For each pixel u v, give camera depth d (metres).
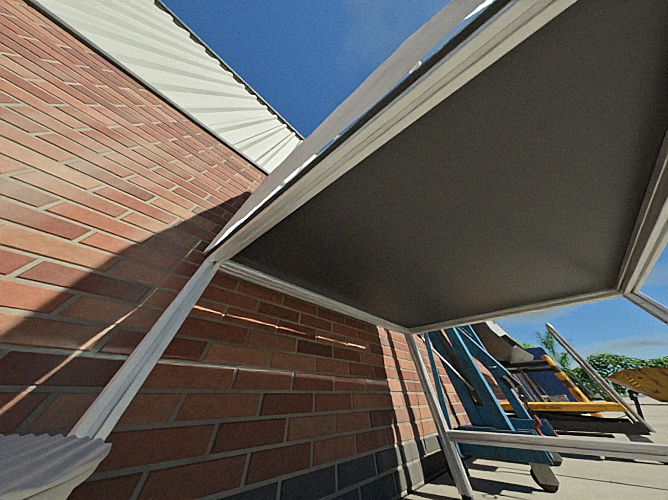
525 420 1.192
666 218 0.420
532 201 0.420
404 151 0.331
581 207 0.435
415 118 0.264
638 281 0.659
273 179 0.654
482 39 0.206
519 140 0.319
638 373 6.596
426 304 0.880
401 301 0.849
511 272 0.660
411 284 0.722
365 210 0.434
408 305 0.887
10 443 0.118
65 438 0.121
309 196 0.363
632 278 0.637
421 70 0.249
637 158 0.346
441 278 0.688
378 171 0.360
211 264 0.537
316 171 0.324
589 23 0.219
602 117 0.294
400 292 0.776
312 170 0.344
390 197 0.407
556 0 0.187
